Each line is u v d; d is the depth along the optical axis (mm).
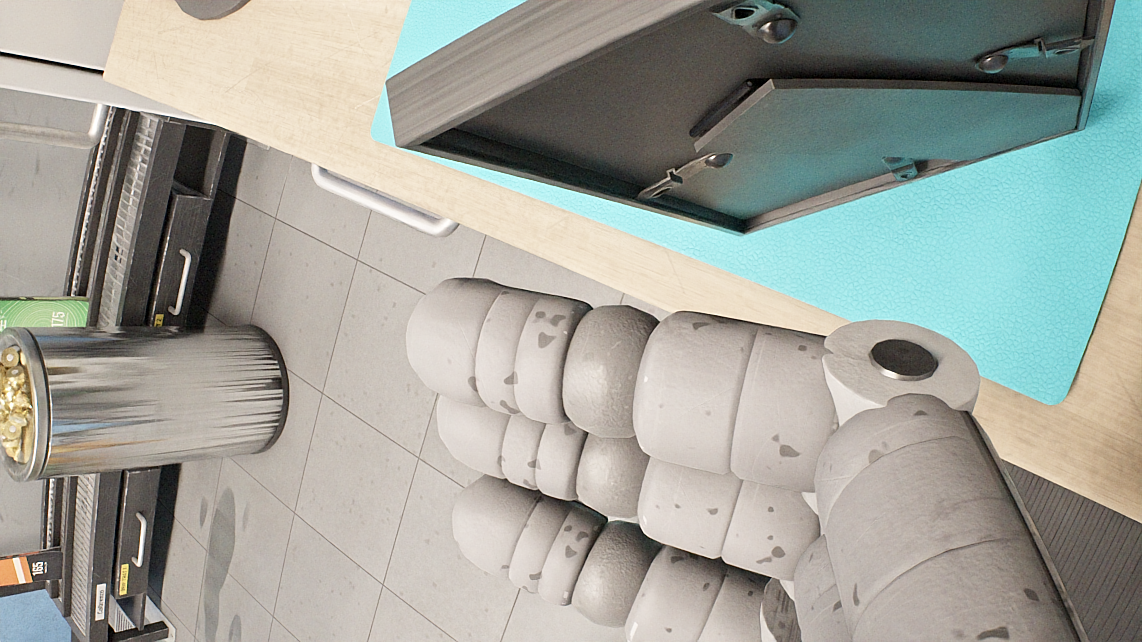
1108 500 237
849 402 73
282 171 1764
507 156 175
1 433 1315
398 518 1570
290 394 1746
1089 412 241
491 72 137
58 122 1766
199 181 1787
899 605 55
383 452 1590
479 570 1462
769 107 170
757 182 251
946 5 141
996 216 256
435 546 1519
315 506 1707
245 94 485
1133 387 233
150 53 560
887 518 61
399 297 1562
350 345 1638
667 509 96
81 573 1883
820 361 78
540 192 358
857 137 205
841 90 167
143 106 712
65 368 1308
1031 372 250
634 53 142
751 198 271
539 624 1391
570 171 198
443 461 1505
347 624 1662
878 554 60
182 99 528
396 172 410
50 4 587
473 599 1470
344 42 434
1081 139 238
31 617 2164
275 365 1732
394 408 1572
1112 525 895
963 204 262
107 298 1791
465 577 1480
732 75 161
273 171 1782
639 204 229
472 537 111
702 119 182
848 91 169
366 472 1617
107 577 1846
